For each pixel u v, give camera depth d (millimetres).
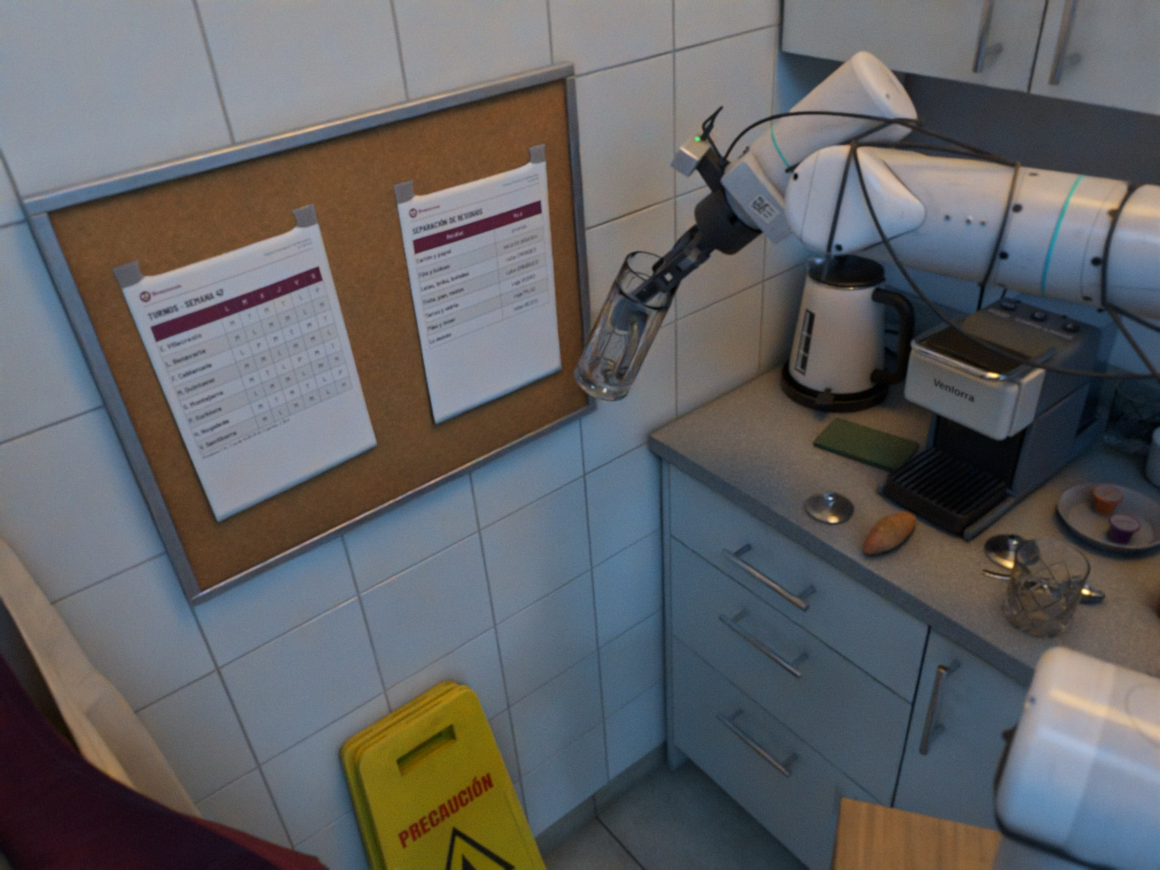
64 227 846
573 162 1170
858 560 1229
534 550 1463
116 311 905
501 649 1514
